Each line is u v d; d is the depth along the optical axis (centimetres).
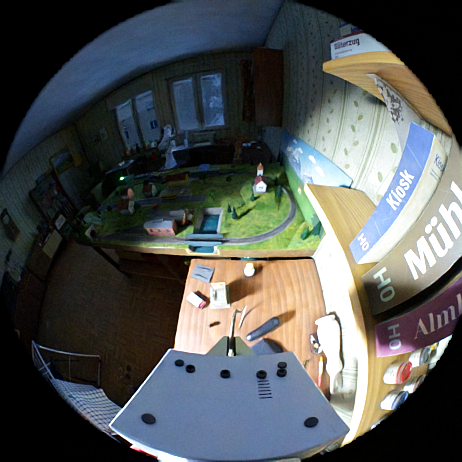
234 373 5.6
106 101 125.8
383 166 19.3
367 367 6.0
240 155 145.3
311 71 30.8
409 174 5.7
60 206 154.4
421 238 5.0
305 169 67.0
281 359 6.7
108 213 89.5
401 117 5.9
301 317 44.4
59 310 81.1
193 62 110.0
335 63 6.5
